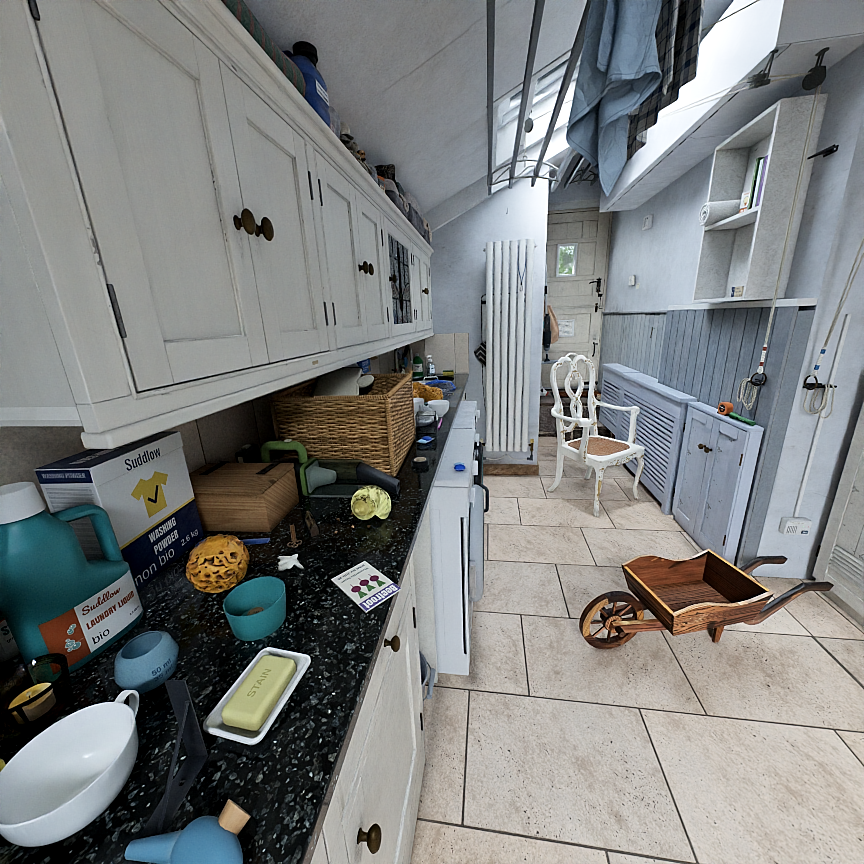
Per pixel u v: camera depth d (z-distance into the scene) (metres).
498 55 1.472
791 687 1.375
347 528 0.858
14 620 0.482
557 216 4.219
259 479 0.873
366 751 0.613
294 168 0.892
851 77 1.418
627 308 3.709
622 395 3.363
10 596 0.471
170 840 0.328
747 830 1.007
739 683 1.397
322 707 0.461
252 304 0.723
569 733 1.257
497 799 1.095
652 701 1.347
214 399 0.618
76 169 0.417
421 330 2.561
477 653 1.570
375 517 0.900
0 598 0.478
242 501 0.841
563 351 4.627
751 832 1.003
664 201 2.924
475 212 2.757
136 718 0.458
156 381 0.515
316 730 0.435
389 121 1.526
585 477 3.136
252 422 1.237
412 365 3.092
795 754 1.171
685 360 2.454
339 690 0.481
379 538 0.813
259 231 0.731
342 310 1.192
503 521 2.564
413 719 1.002
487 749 1.222
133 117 0.492
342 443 1.091
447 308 2.982
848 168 1.432
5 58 0.355
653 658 1.512
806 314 1.579
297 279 0.913
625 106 0.798
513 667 1.501
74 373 0.422
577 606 1.796
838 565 1.712
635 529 2.405
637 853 0.976
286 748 0.418
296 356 0.889
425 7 1.101
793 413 1.700
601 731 1.259
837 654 1.494
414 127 1.653
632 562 1.650
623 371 3.387
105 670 0.526
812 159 1.577
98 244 0.439
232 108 0.667
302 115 0.889
